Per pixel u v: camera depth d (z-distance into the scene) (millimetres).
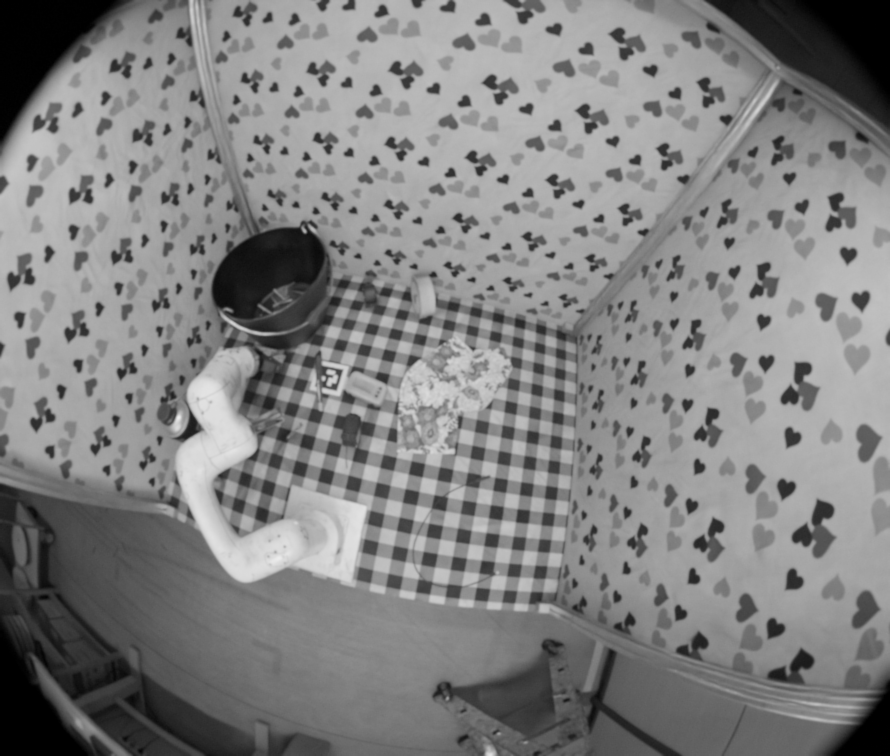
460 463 817
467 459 824
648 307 647
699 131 353
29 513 625
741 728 334
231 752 644
